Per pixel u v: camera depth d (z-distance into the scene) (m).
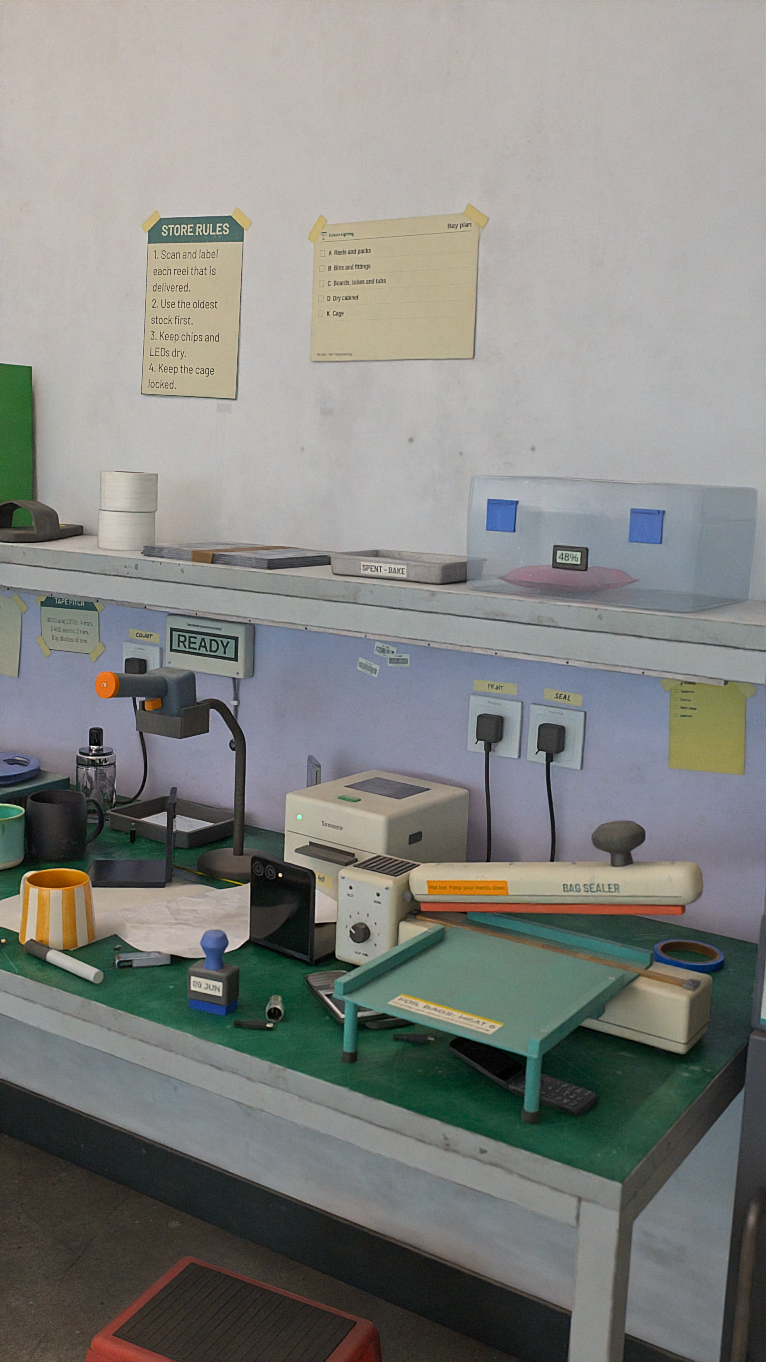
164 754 2.341
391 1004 1.365
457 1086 1.360
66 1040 2.648
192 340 2.264
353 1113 1.344
